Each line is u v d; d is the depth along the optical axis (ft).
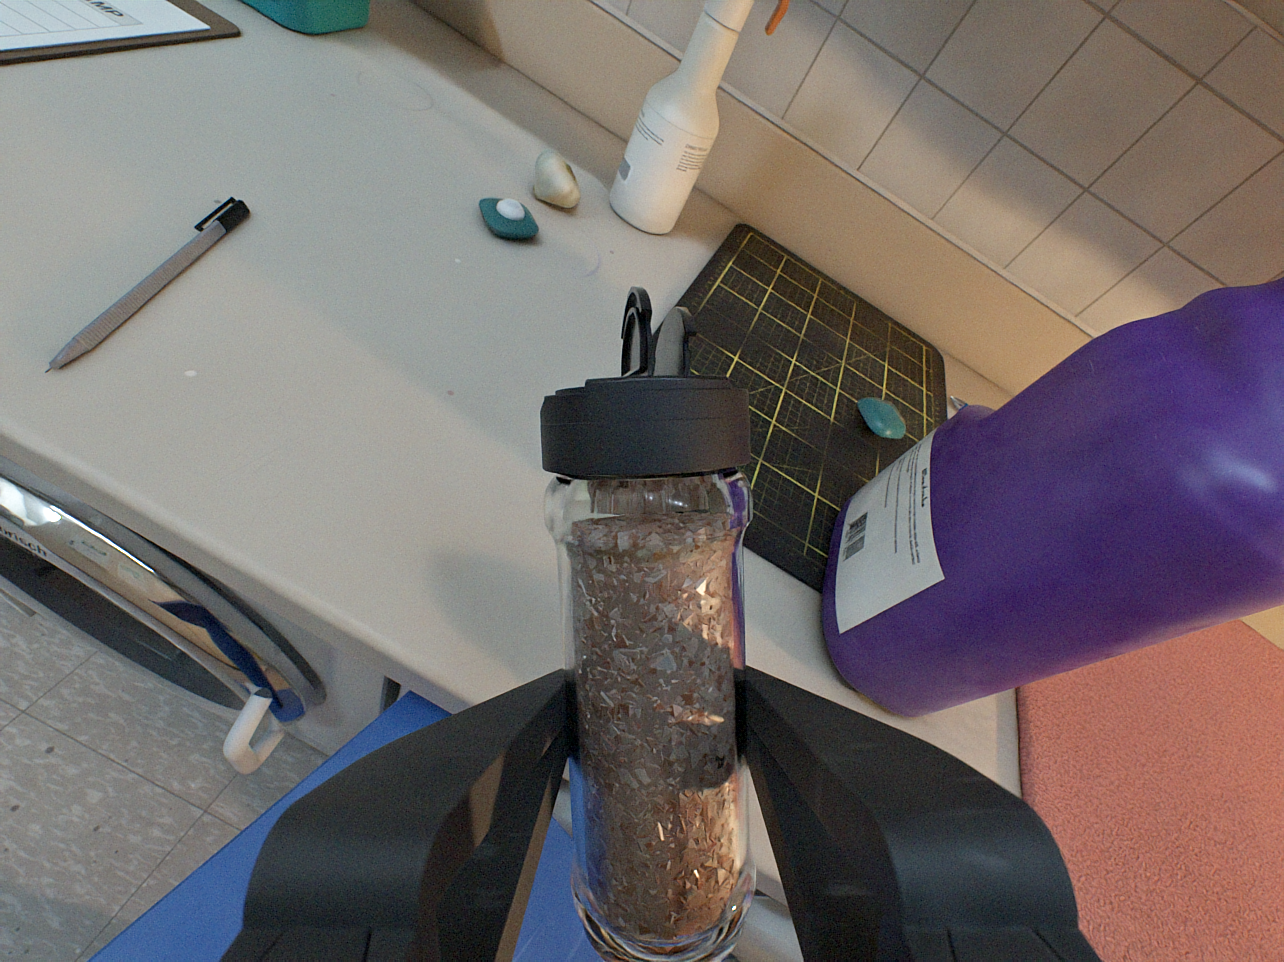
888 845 0.197
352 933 0.189
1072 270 1.914
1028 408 0.837
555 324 1.307
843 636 1.001
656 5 1.845
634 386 0.312
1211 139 1.589
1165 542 0.609
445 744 0.273
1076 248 1.869
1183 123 1.588
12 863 2.363
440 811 0.211
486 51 2.092
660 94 1.506
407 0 2.067
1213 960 0.994
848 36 1.724
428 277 1.222
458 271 1.276
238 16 1.526
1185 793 1.232
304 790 0.956
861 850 0.217
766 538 1.162
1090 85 1.605
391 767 0.246
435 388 1.048
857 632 0.972
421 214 1.344
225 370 0.894
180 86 1.255
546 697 0.350
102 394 0.794
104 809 2.563
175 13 1.380
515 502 0.973
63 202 0.953
